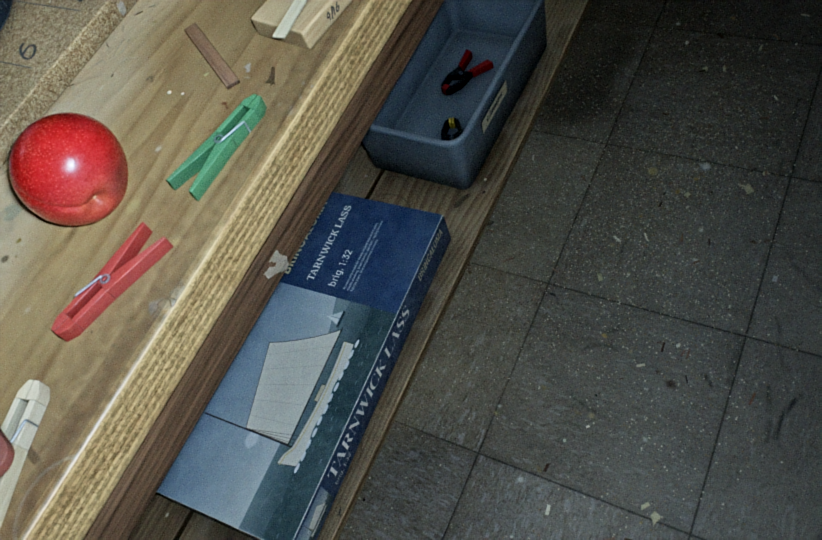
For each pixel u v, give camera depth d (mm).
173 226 417
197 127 455
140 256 399
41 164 384
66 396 374
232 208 413
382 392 978
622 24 1520
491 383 1185
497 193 1104
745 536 984
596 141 1382
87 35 514
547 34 1246
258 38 486
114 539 463
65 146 386
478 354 1217
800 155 1260
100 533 451
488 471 1113
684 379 1112
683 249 1223
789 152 1268
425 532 1090
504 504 1082
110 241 423
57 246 432
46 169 384
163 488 908
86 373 378
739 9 1463
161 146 455
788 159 1262
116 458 377
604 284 1226
